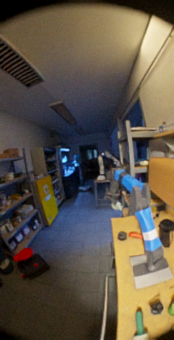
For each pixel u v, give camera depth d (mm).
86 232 1838
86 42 404
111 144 4514
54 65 715
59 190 3118
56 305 493
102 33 267
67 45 428
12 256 1073
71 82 1140
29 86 930
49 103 1671
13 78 701
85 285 787
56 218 2445
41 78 841
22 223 1411
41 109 1854
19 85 889
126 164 1059
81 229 1947
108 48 479
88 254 1304
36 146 2677
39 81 917
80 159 4087
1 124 1401
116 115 2429
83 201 3293
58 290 710
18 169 1944
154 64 388
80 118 2884
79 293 676
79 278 897
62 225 2138
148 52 328
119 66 776
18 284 680
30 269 873
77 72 920
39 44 333
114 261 940
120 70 858
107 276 389
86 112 2461
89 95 1600
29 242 1445
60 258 1252
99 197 3435
